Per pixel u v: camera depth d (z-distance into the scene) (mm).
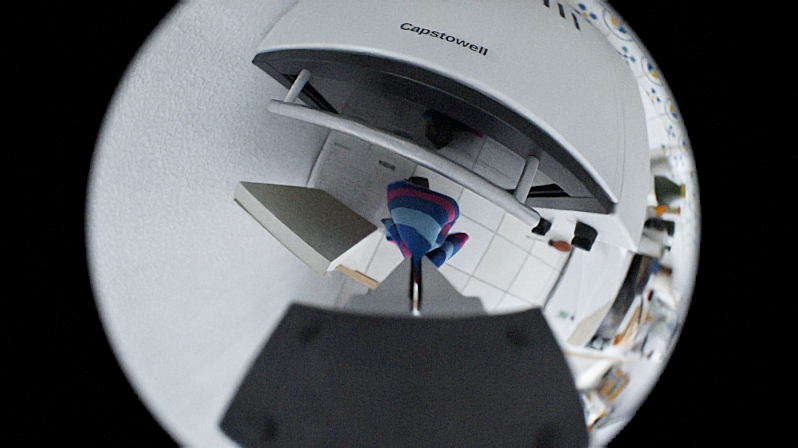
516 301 338
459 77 82
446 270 352
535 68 70
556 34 56
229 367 260
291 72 118
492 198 103
